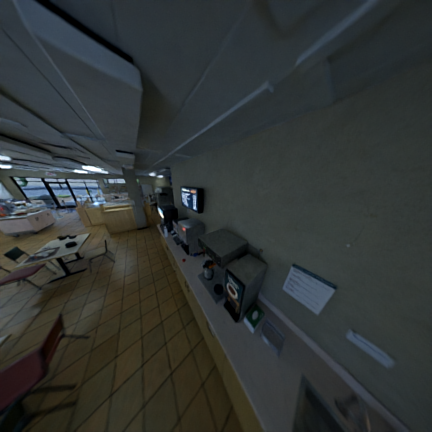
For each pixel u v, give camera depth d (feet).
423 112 1.657
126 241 13.785
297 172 2.830
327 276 2.767
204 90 1.895
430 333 1.956
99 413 3.886
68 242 9.230
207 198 6.631
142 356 4.928
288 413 2.510
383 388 2.508
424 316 1.951
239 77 1.667
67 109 2.587
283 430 2.364
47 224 16.967
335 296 2.731
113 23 1.184
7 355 5.168
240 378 2.852
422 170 1.714
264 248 4.056
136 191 15.235
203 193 6.906
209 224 7.050
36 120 3.068
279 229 3.474
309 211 2.786
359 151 2.067
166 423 3.711
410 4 1.133
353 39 1.308
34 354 4.207
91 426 3.729
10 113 2.976
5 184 22.652
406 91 1.717
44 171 24.581
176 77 1.683
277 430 2.359
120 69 1.376
